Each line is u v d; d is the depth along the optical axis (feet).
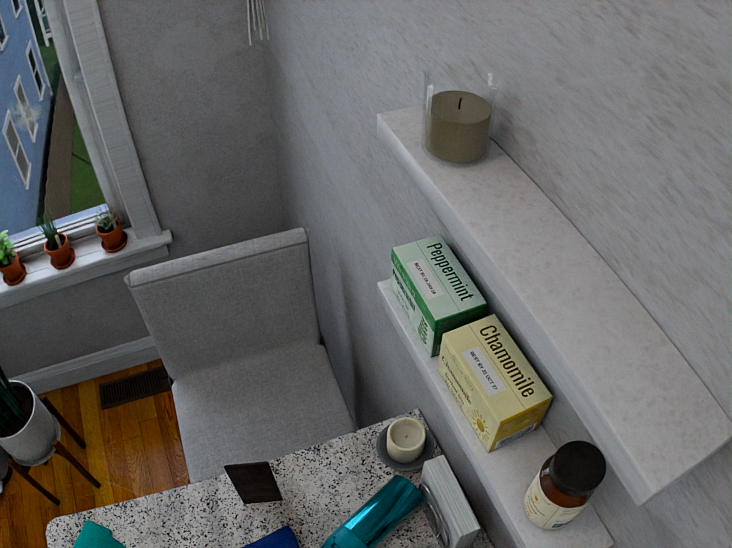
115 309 6.694
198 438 4.432
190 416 4.573
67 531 3.003
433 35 2.041
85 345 6.886
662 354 1.270
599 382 1.228
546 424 2.078
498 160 1.802
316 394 4.736
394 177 2.913
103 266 6.119
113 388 7.174
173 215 6.133
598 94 1.316
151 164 5.588
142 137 5.336
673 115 1.095
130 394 7.129
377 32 2.531
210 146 5.739
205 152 5.763
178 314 4.462
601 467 1.590
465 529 2.704
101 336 6.897
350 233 4.091
